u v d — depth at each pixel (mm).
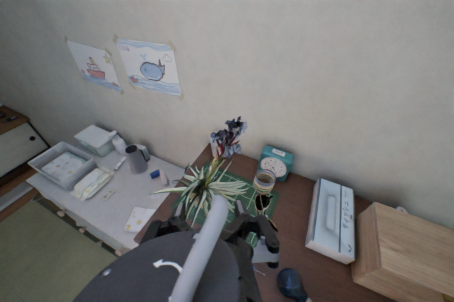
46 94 1249
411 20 341
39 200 1676
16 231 1473
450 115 404
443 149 452
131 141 1135
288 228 561
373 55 399
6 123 1685
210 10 483
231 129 175
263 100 584
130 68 742
